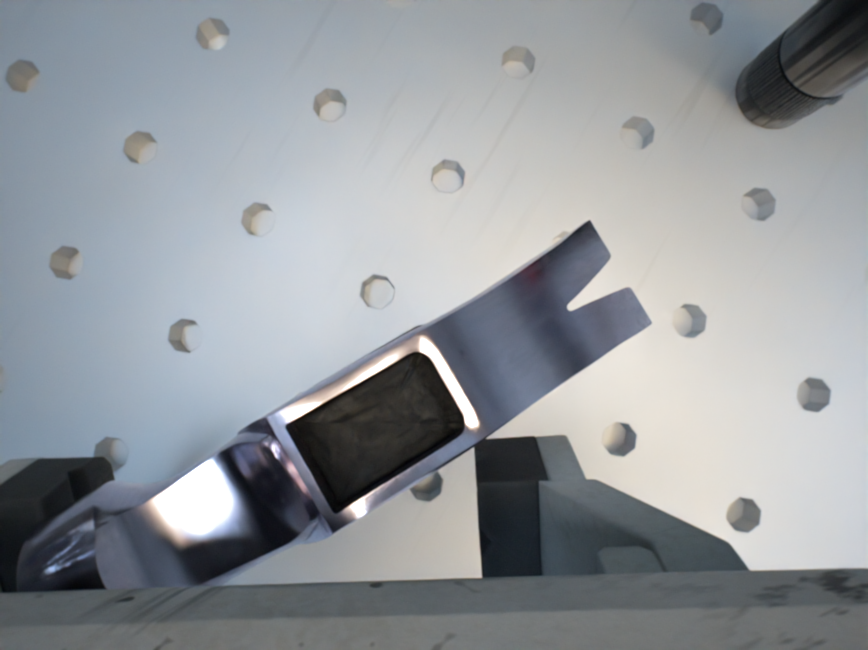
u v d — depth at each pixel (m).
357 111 0.231
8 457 0.226
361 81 0.232
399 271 0.229
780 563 0.223
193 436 0.226
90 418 0.226
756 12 0.233
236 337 0.228
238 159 0.231
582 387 0.226
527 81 0.232
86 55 0.233
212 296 0.228
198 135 0.231
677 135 0.231
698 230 0.229
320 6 0.233
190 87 0.232
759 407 0.226
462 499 0.225
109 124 0.232
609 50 0.232
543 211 0.229
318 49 0.233
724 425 0.226
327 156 0.231
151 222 0.230
